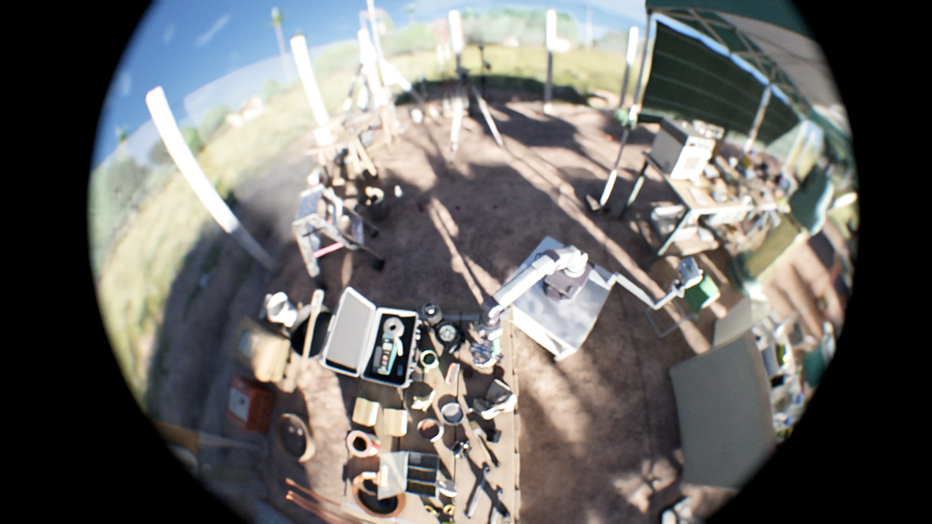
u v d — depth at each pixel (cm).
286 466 50.7
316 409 93.2
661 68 109.1
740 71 81.0
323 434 80.3
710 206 101.8
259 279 159.2
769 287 97.9
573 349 91.4
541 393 106.7
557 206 226.9
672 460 44.4
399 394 72.1
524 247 192.6
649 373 98.7
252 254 148.9
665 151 127.4
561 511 43.0
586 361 117.0
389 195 261.3
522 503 52.4
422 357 80.1
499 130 375.3
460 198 246.8
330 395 103.4
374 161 330.5
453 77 803.2
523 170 278.9
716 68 90.1
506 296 57.1
